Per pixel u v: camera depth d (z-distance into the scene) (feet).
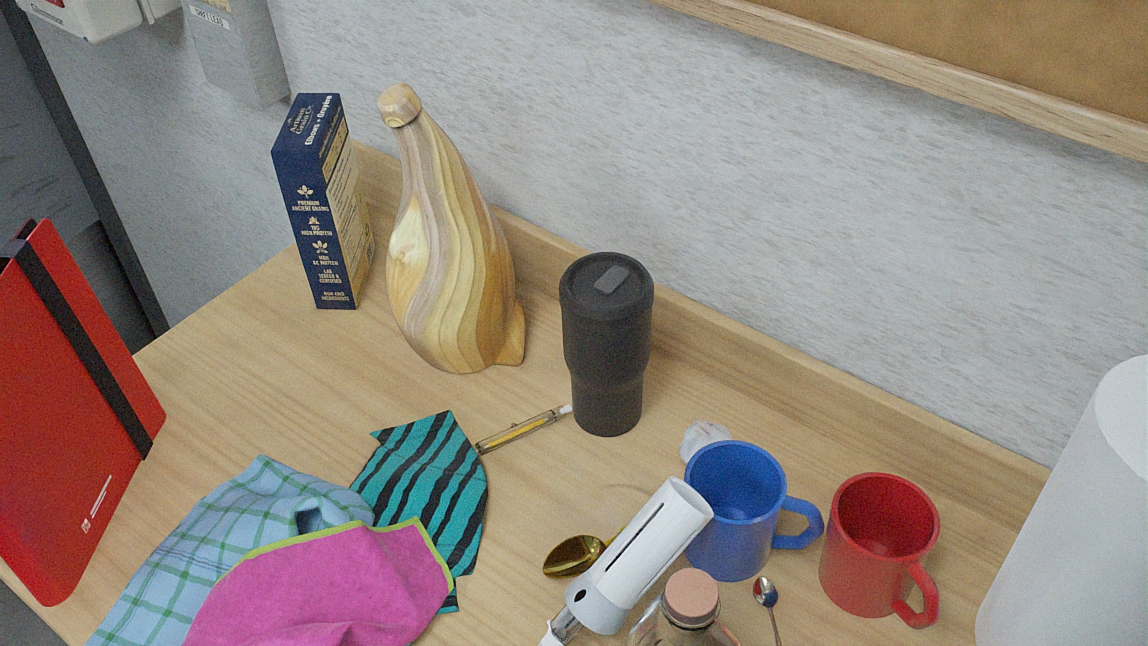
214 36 3.740
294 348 3.374
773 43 2.395
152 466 3.033
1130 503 1.866
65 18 3.798
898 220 2.476
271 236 4.847
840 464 2.970
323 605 2.578
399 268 2.951
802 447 3.019
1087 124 1.966
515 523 2.852
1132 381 1.978
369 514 2.752
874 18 2.143
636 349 2.789
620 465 2.989
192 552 2.731
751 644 2.571
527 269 3.512
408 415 3.150
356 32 3.419
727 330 3.033
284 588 2.600
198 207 5.198
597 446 3.042
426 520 2.821
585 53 2.803
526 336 3.386
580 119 2.978
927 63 2.103
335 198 3.207
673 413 3.127
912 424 2.778
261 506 2.704
